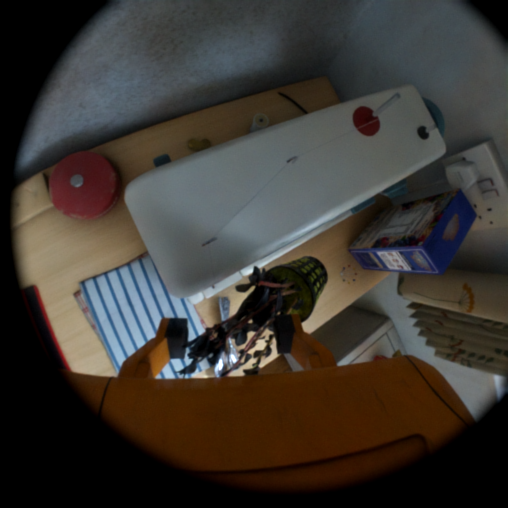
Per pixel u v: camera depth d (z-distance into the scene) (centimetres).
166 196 17.1
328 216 21.4
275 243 19.4
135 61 30.8
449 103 39.5
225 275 17.9
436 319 50.7
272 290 14.4
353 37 49.6
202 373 39.7
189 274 17.0
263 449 7.3
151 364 11.4
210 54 37.2
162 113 45.8
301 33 42.5
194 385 9.2
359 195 22.6
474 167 36.7
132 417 7.5
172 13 26.6
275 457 7.1
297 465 7.1
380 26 43.2
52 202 33.1
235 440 7.5
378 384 10.1
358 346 80.2
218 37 34.5
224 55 39.1
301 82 55.3
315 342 13.2
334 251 51.4
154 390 8.7
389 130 25.0
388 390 9.9
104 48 25.9
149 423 7.4
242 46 39.0
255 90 55.0
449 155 43.8
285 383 9.9
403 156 25.0
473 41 31.3
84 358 34.0
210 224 17.8
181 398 8.6
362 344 80.7
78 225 37.0
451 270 46.1
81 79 28.0
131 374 9.8
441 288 46.7
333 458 7.3
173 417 7.9
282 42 42.7
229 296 43.3
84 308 35.4
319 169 21.5
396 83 46.5
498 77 30.9
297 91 54.5
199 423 7.9
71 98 29.8
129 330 37.1
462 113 38.3
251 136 20.1
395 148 24.8
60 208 33.3
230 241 18.1
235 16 32.1
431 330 51.8
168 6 25.4
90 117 35.7
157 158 25.0
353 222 54.0
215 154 18.7
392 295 79.8
